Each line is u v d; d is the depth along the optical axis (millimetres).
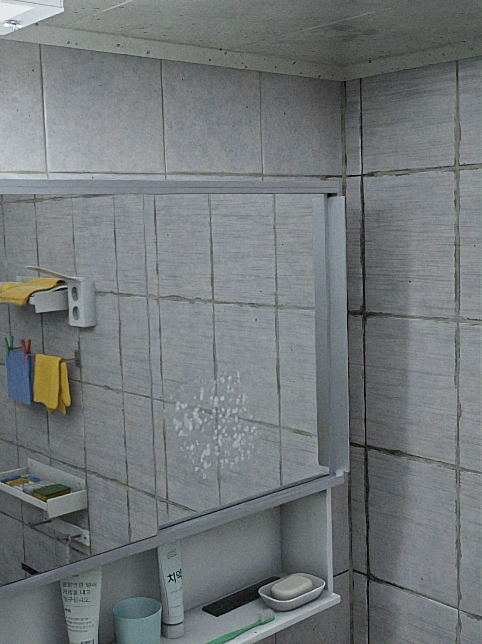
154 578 1362
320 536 1472
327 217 1387
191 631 1340
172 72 1324
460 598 1502
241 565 1487
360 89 1554
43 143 1186
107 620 1307
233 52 1375
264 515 1516
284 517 1536
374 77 1526
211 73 1375
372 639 1667
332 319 1403
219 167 1400
